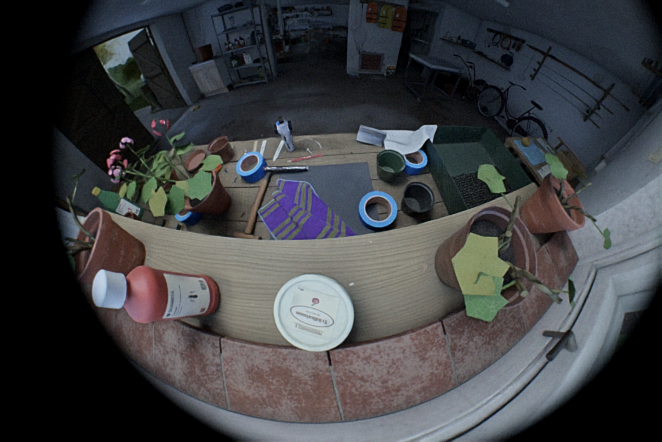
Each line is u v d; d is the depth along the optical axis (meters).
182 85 1.818
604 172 0.273
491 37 2.497
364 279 0.167
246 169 0.478
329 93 2.657
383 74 3.659
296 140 0.617
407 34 6.657
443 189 0.484
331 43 6.571
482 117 2.836
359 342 0.101
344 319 0.096
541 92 1.774
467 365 0.065
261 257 0.162
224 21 1.774
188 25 1.429
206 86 2.251
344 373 0.067
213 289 0.102
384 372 0.070
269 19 5.219
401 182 0.534
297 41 6.624
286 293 0.104
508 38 2.117
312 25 6.392
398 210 0.462
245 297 0.118
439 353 0.084
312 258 0.177
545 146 0.821
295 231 0.375
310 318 0.092
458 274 0.074
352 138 0.660
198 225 0.307
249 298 0.119
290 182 0.478
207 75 2.095
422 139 0.560
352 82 3.090
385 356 0.085
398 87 3.164
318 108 2.287
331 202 0.454
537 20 0.989
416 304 0.145
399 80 3.487
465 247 0.080
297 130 1.898
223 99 2.364
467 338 0.092
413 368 0.073
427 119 2.405
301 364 0.068
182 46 1.536
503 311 0.108
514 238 0.137
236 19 1.859
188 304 0.057
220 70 2.202
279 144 0.591
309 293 0.109
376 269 0.177
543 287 0.059
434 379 0.059
